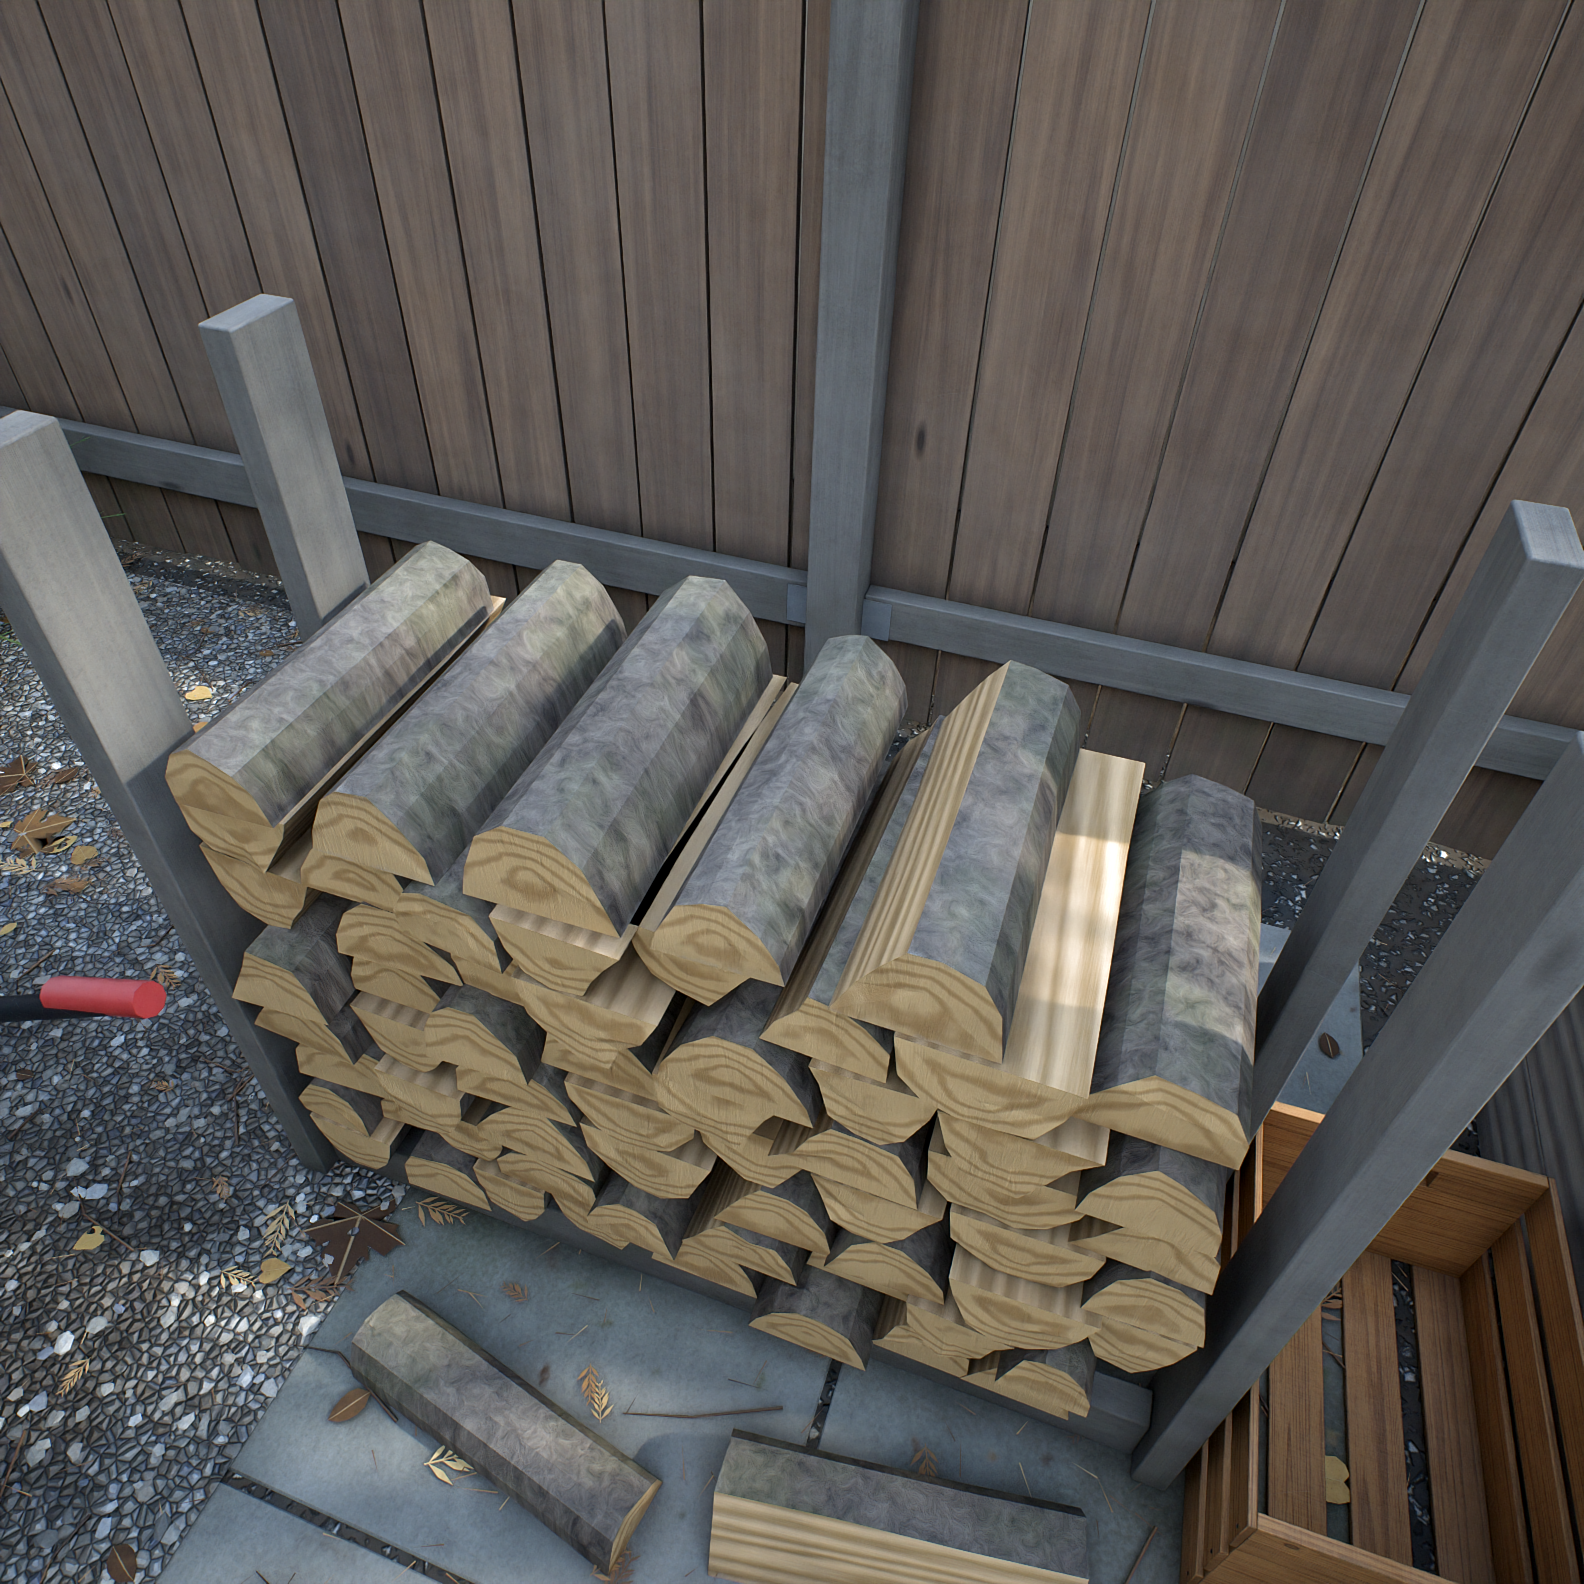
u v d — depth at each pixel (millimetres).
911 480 1794
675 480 1942
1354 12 1245
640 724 926
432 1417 1206
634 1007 918
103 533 901
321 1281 1349
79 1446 1213
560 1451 1163
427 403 2014
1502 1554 1144
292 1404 1252
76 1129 1495
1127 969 886
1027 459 1705
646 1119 1067
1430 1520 1196
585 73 1562
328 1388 1266
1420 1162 733
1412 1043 720
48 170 1968
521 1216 1318
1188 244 1448
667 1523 1176
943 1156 928
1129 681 1849
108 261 2052
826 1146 964
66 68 1828
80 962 1702
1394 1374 1295
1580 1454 1056
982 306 1584
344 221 1836
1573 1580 1025
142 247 2007
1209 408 1568
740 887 817
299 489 1101
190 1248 1379
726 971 873
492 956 928
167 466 2286
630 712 923
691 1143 1118
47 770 2020
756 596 1995
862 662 1031
